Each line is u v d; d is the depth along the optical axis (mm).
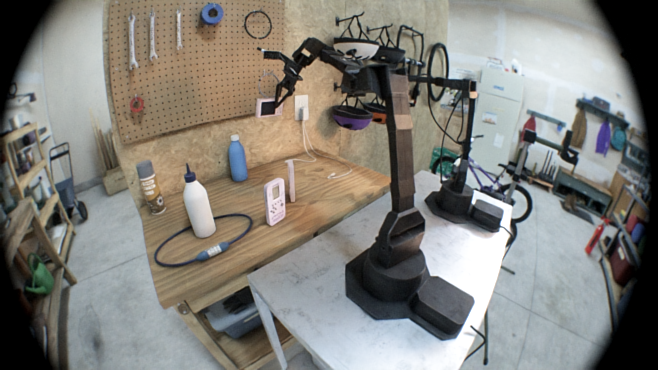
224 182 954
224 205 795
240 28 768
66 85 1693
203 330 552
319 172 1064
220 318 794
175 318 1110
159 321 1058
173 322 1081
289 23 926
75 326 748
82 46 1653
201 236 625
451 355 300
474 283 445
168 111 711
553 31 1939
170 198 817
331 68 1217
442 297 368
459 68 3623
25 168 785
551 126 2624
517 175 924
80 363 548
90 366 576
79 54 1671
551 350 727
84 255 1347
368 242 596
